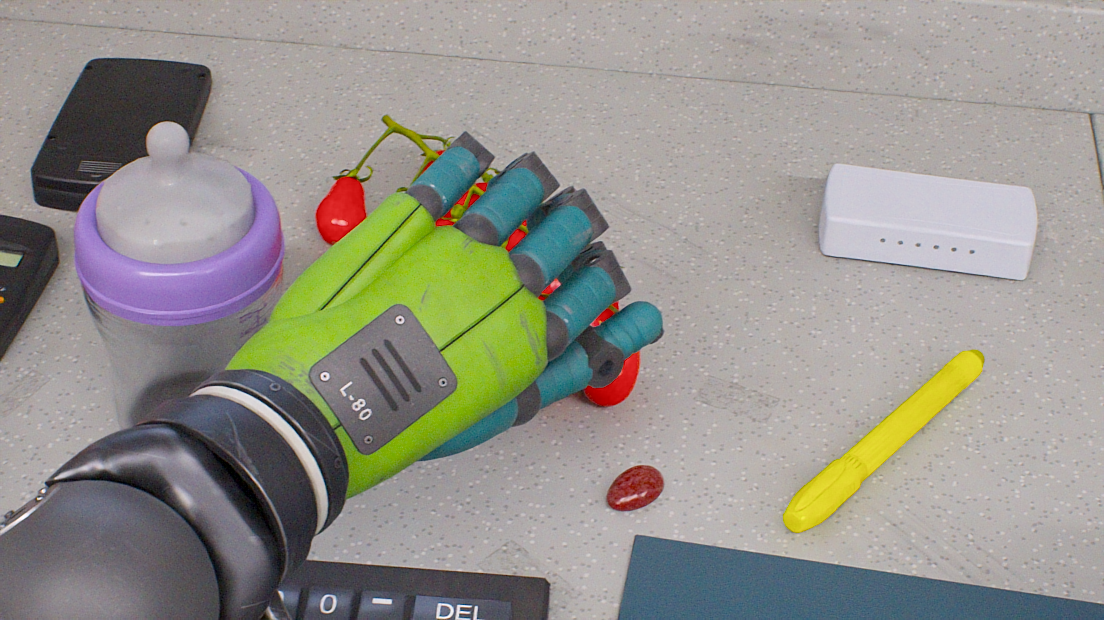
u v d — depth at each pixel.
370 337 0.622
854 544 0.762
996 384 0.836
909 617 0.731
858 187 0.898
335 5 0.997
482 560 0.750
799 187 0.937
